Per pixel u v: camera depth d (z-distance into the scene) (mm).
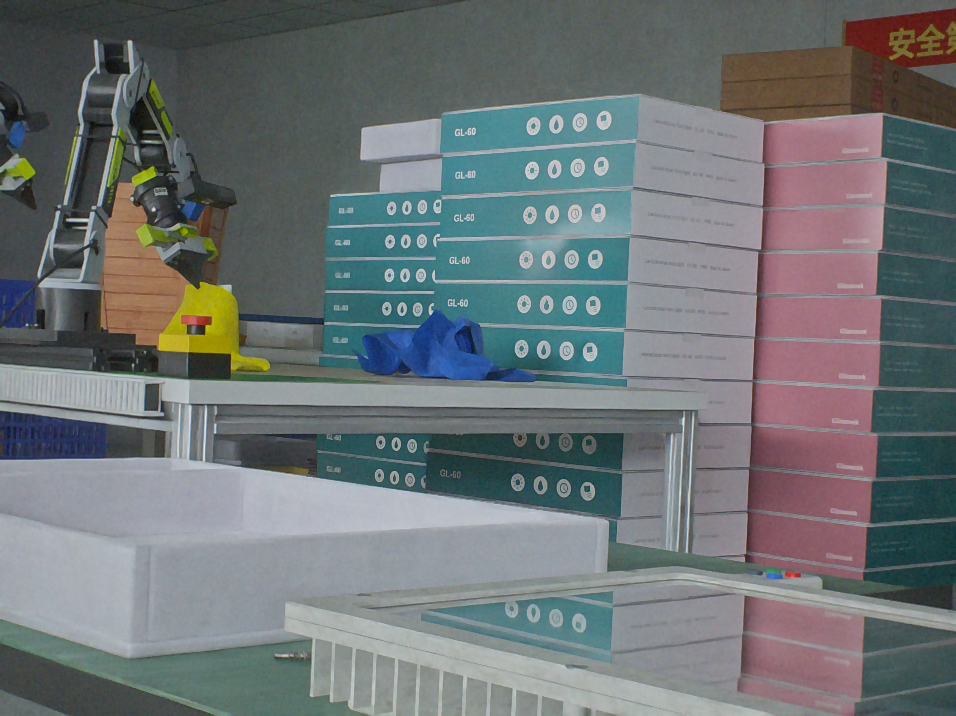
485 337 3302
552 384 2738
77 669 839
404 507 1226
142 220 2937
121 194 2927
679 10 12708
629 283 3040
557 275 3167
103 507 1280
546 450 3176
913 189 3192
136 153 2754
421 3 14607
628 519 3063
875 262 3138
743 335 3269
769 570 1212
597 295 3085
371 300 4342
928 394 3263
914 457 3227
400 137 4184
